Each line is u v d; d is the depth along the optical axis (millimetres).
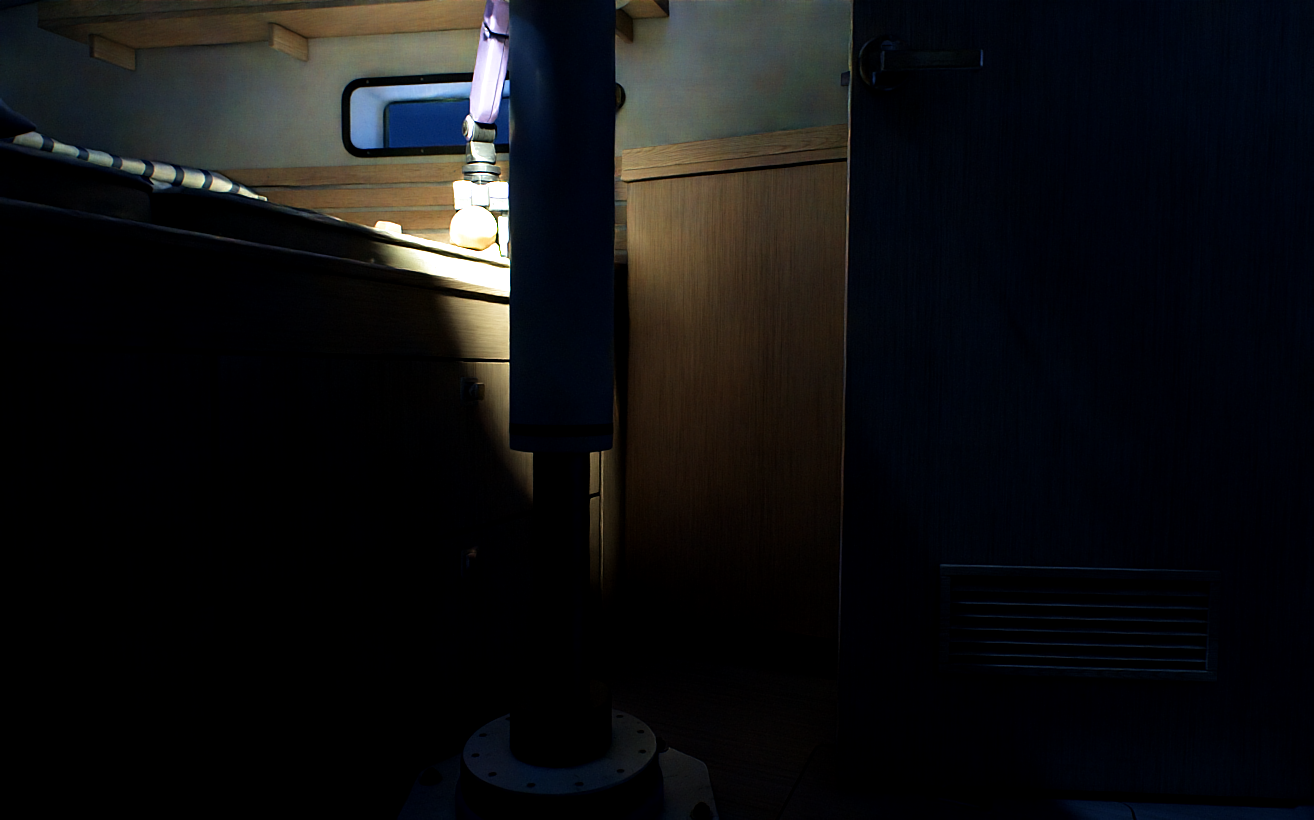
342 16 1810
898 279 988
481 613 1149
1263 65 950
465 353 1100
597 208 845
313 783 878
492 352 1157
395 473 982
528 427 844
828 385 1364
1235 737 988
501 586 1193
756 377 1415
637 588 1527
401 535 994
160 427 710
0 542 600
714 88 1792
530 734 859
